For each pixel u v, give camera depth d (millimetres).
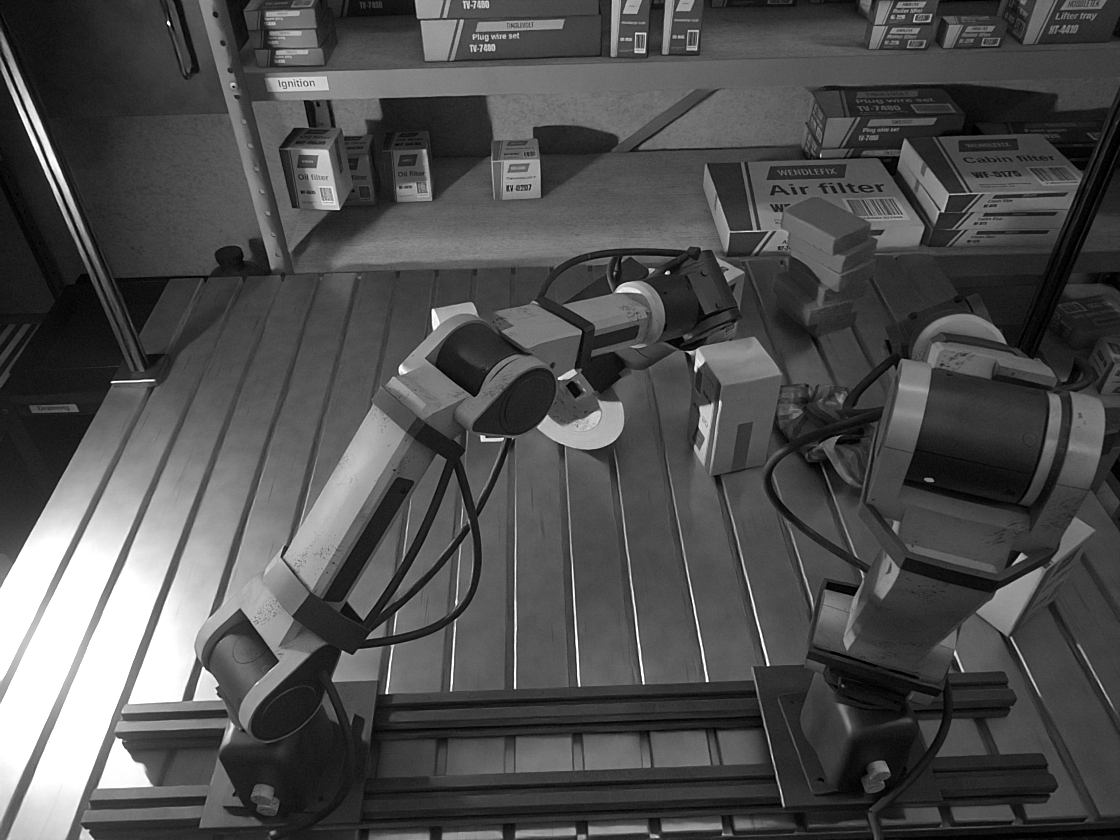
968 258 1495
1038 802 734
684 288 771
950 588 450
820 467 1046
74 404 1681
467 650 860
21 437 1758
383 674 856
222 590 934
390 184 1656
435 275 1499
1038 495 416
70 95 1435
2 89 1427
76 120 1788
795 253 1215
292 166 1400
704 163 1778
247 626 662
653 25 1392
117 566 955
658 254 809
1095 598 890
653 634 869
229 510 1007
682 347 847
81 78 1417
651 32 1367
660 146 1847
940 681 620
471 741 789
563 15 1247
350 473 635
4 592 926
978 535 440
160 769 775
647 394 1147
